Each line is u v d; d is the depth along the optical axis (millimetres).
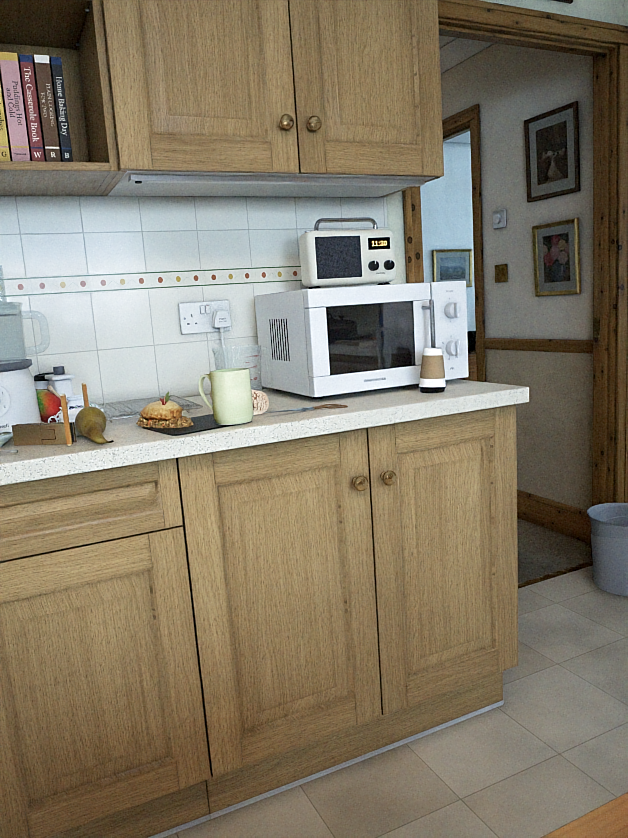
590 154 2687
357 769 1621
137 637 1298
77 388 1734
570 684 1907
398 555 1539
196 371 1864
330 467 1440
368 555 1503
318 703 1507
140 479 1258
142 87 1409
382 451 1482
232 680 1397
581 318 2848
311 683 1484
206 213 1818
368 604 1521
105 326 1744
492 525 1657
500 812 1450
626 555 2390
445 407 1497
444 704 1747
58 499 1206
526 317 3146
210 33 1455
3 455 1192
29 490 1176
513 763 1601
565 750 1632
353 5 1589
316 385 1564
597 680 1917
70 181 1495
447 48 3287
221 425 1331
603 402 2636
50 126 1381
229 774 1498
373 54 1628
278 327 1712
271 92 1531
